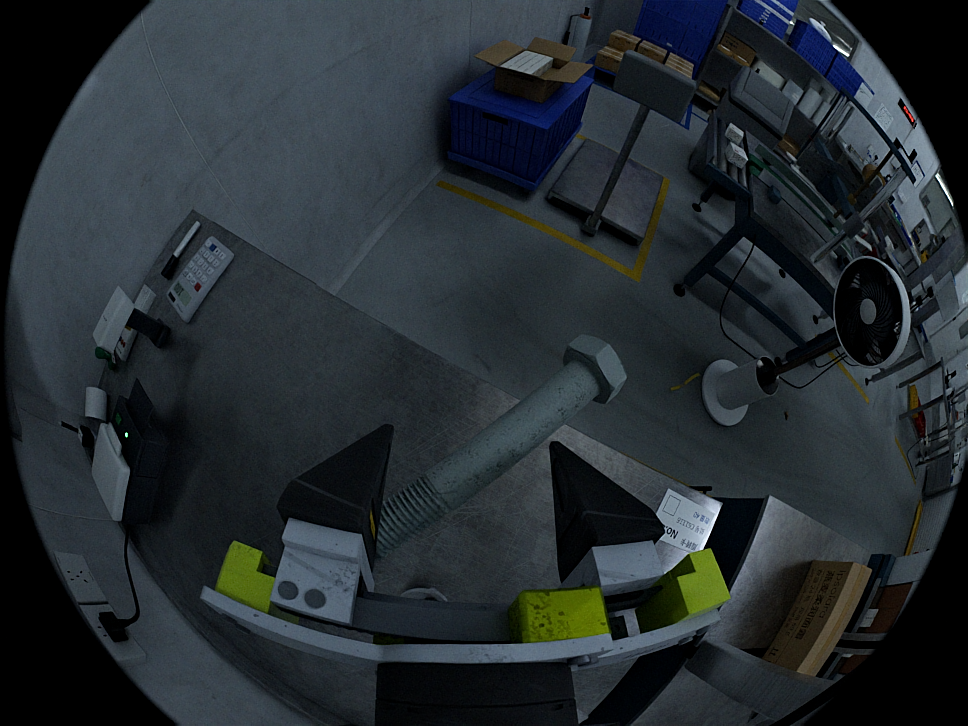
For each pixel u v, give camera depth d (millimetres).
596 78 1951
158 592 225
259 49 386
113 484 226
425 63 926
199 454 359
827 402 1240
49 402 181
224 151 509
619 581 79
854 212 524
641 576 81
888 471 1087
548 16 1341
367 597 80
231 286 444
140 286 449
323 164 857
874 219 1559
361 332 432
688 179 1621
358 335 431
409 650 55
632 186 1436
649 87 681
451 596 337
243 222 695
